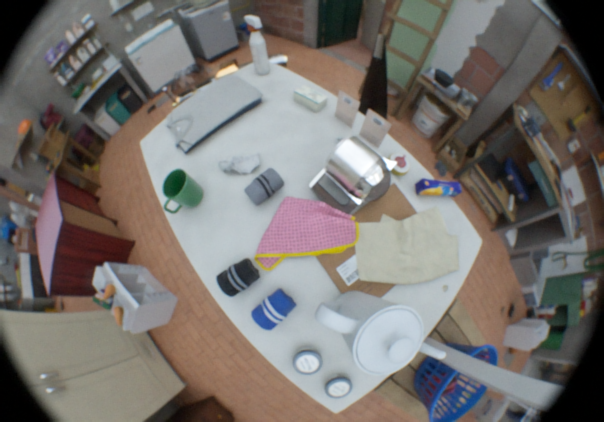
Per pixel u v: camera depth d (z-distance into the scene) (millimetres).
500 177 920
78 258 631
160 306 875
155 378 624
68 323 316
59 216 483
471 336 505
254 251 420
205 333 990
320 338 351
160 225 1244
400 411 680
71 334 291
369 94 875
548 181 376
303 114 544
